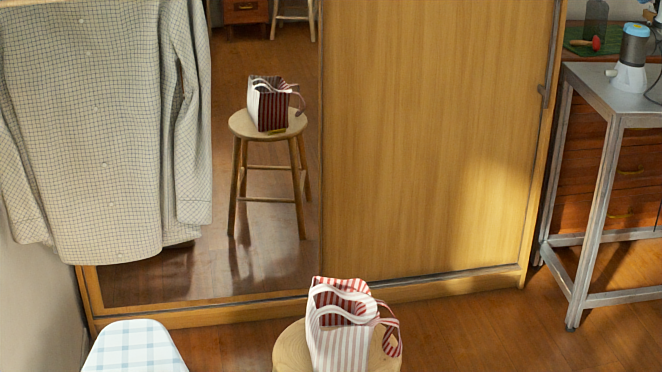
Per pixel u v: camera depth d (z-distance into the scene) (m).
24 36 1.302
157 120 1.444
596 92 2.191
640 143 2.729
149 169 1.493
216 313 2.506
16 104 1.358
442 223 2.537
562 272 2.583
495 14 2.175
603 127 2.652
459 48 2.211
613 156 2.151
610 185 2.197
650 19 2.747
